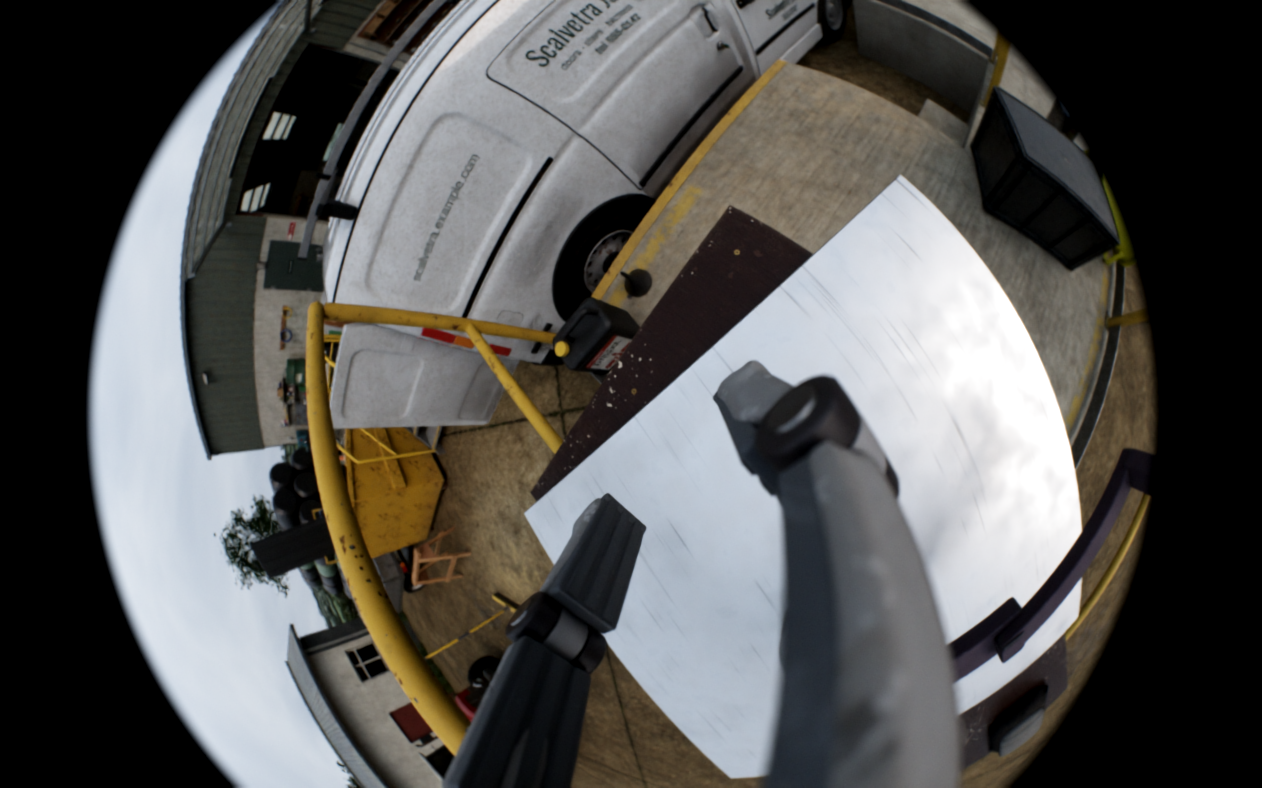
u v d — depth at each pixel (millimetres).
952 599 173
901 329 215
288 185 5594
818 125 750
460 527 3396
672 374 364
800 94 742
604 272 1666
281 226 2335
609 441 398
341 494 309
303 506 6892
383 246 812
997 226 409
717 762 326
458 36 384
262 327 3019
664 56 716
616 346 1166
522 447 2612
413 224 827
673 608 364
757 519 306
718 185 1029
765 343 292
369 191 648
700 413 334
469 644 3941
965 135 404
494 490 2897
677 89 891
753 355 299
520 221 1070
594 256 1561
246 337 2755
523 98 680
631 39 610
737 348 308
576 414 2270
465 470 3175
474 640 3784
